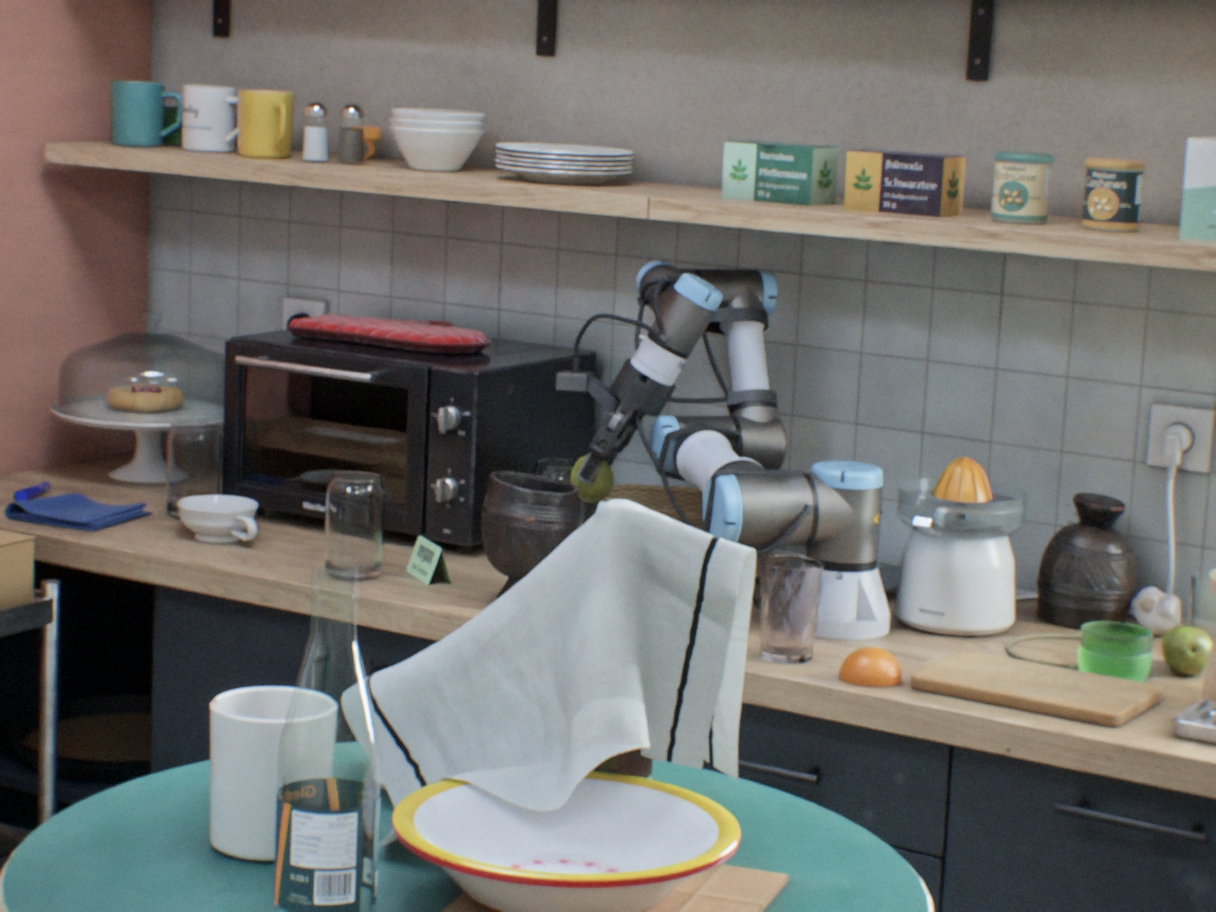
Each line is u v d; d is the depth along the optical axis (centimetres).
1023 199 315.1
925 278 342.9
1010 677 290.2
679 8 358.8
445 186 350.5
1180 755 268.0
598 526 170.5
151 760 352.8
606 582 168.4
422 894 160.3
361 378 346.7
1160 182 325.4
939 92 339.7
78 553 347.2
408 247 387.1
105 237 406.5
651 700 171.7
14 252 389.5
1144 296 327.2
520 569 315.5
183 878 161.3
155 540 349.2
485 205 378.8
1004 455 340.0
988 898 286.0
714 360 335.5
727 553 169.1
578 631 168.3
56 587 338.7
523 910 153.8
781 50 351.2
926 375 344.5
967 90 337.6
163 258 412.8
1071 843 279.9
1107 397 331.5
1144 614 320.8
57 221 396.7
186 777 182.1
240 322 406.0
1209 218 302.0
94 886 159.2
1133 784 275.3
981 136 337.3
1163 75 323.5
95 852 165.5
